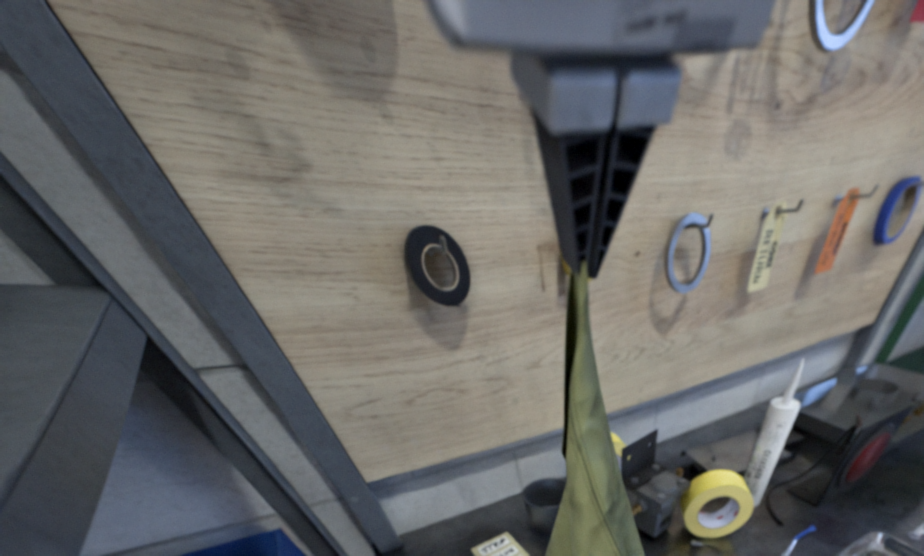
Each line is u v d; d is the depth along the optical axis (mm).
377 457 609
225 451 535
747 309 870
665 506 651
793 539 670
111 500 524
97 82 351
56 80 345
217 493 569
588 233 176
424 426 619
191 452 530
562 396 726
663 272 699
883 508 803
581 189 165
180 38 362
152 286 443
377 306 506
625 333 725
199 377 483
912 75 775
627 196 173
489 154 487
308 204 435
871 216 925
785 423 670
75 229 407
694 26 136
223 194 407
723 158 651
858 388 1133
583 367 207
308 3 382
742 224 738
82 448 255
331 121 416
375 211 461
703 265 693
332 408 542
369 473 617
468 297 552
